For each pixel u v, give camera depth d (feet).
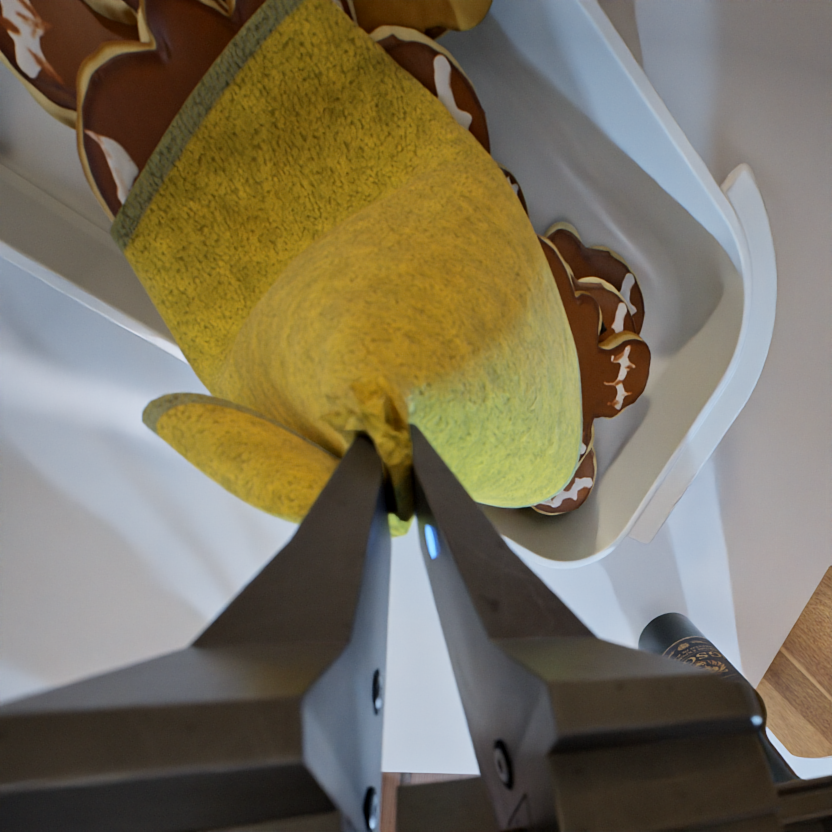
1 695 0.977
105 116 0.419
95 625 0.949
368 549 0.234
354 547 0.229
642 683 0.177
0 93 0.550
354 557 0.225
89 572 0.893
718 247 0.707
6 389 0.722
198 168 0.454
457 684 0.328
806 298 0.957
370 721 0.261
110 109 0.418
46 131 0.573
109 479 0.820
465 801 0.185
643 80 0.558
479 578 0.240
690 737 0.197
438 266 0.384
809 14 0.724
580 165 0.712
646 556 1.207
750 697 0.194
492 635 0.222
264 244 0.506
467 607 0.243
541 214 0.740
